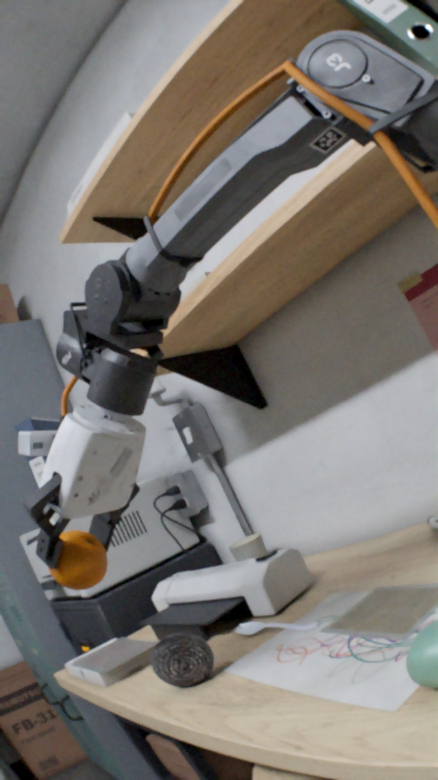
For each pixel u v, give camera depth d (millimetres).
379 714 268
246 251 572
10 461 1343
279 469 950
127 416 433
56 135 1315
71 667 676
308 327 822
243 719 358
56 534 423
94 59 1080
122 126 714
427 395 682
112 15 952
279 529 987
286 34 532
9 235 1726
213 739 346
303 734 290
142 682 563
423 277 638
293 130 240
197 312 688
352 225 598
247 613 689
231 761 937
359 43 174
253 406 925
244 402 914
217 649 598
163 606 869
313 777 508
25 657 1475
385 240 668
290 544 972
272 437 945
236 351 956
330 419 833
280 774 553
